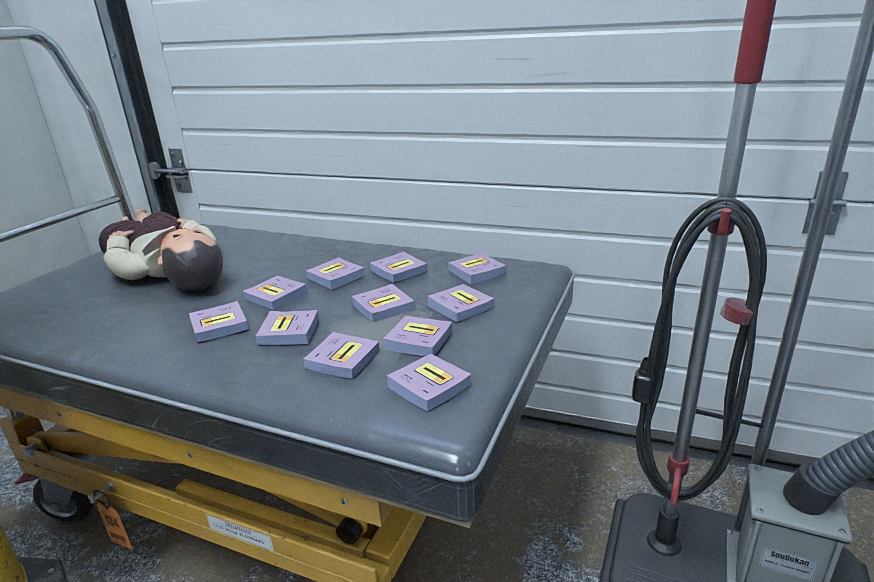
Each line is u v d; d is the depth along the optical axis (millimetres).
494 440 670
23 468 1157
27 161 1658
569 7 1058
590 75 1094
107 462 1418
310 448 695
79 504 1214
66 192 1780
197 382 776
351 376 762
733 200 746
